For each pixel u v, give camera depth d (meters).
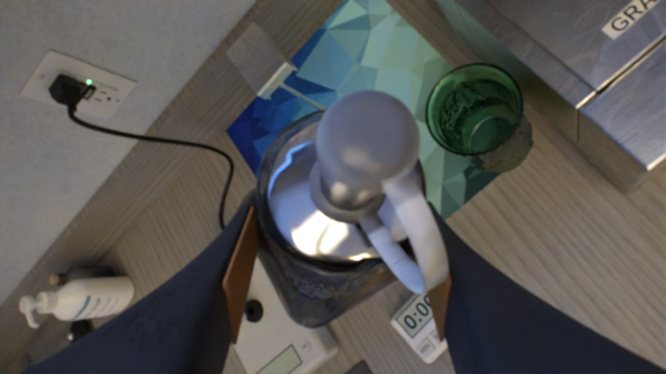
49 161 0.607
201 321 0.091
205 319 0.092
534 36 0.347
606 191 0.458
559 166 0.482
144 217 0.784
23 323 0.832
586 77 0.326
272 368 0.564
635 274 0.437
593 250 0.456
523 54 0.357
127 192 0.715
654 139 0.307
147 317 0.090
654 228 0.435
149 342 0.083
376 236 0.077
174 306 0.093
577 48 0.331
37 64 0.496
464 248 0.112
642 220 0.440
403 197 0.050
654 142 0.307
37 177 0.617
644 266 0.434
